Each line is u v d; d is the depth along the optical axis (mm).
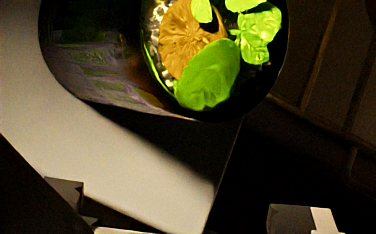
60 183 220
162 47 425
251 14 414
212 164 591
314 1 1342
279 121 1087
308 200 1720
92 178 550
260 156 1669
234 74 414
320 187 1733
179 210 579
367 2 1087
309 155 1240
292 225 215
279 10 415
